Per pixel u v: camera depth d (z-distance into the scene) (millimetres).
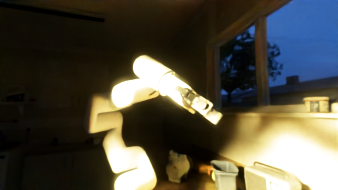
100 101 763
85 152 2667
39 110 3066
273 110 1212
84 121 827
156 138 3512
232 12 1533
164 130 3465
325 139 888
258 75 1331
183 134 2523
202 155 1939
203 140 1967
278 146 1109
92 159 2682
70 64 2941
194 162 1611
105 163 2721
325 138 888
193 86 2218
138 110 3469
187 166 1347
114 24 2477
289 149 1047
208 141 1866
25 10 2221
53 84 2857
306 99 933
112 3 2028
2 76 2992
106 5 2066
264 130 1199
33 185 2492
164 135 3461
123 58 3484
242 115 1336
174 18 2329
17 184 2544
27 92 2961
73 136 3153
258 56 1336
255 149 1273
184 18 2335
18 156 2519
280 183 904
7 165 2285
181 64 2624
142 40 2993
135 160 836
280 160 1100
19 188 2604
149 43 3120
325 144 889
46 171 2536
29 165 2497
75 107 2903
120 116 903
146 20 2369
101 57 3381
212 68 1924
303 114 937
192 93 436
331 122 866
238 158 1436
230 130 1524
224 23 1632
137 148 876
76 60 3270
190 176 1388
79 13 2149
